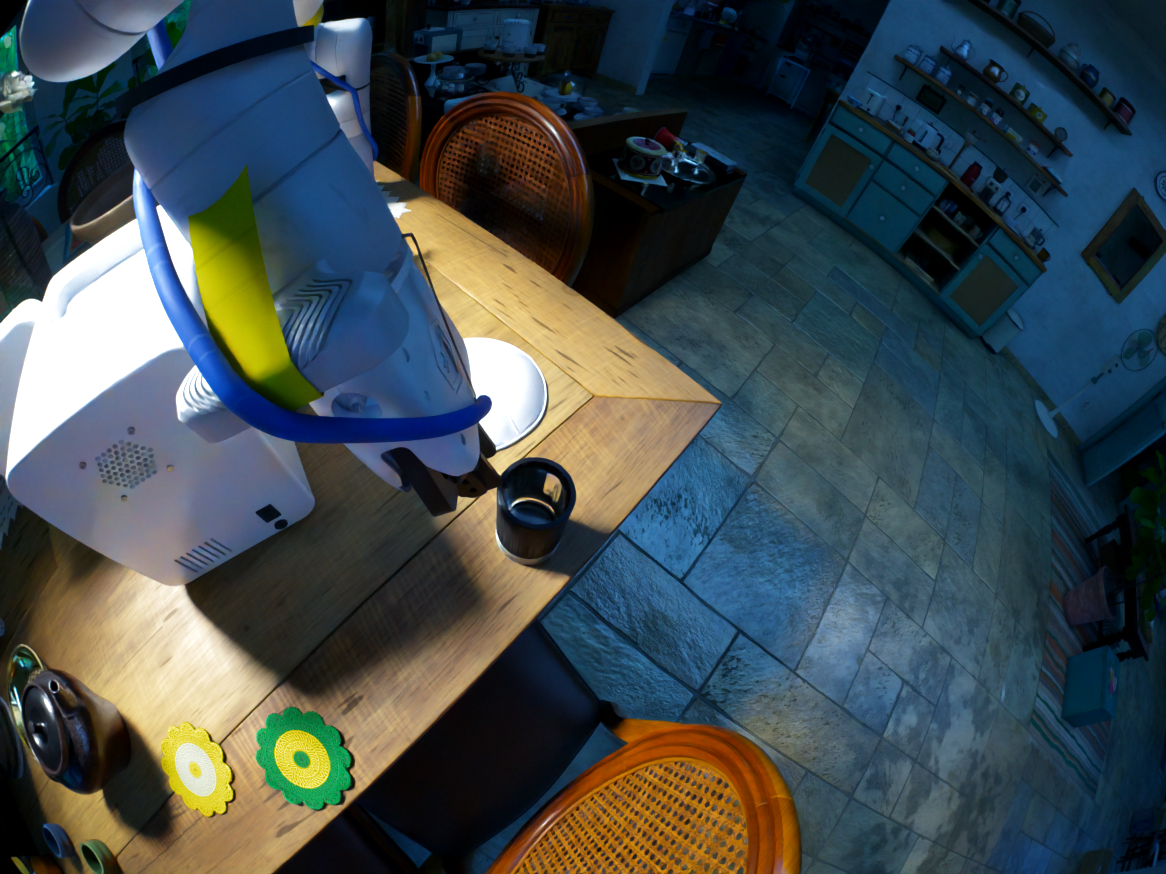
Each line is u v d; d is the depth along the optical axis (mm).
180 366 166
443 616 363
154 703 219
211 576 308
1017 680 1289
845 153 2464
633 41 3102
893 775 1017
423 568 380
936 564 1501
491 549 406
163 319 160
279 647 302
